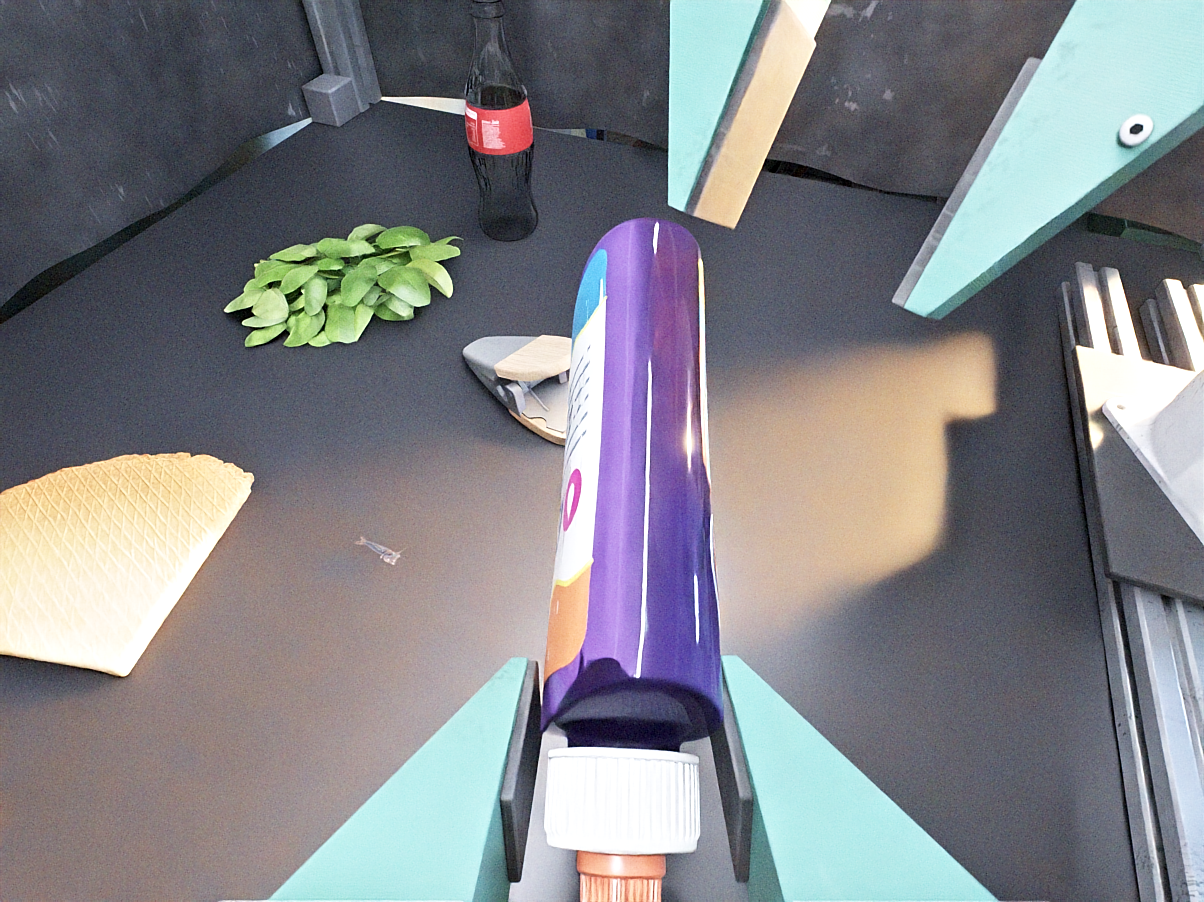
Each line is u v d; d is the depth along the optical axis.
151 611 0.315
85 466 0.378
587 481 0.117
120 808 0.269
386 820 0.088
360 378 0.437
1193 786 0.255
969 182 0.083
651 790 0.103
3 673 0.304
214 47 0.594
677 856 0.262
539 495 0.377
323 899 0.077
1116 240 0.565
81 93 0.487
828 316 0.489
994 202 0.081
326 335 0.456
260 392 0.427
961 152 0.576
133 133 0.528
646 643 0.094
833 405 0.429
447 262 0.526
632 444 0.112
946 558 0.355
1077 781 0.284
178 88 0.561
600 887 0.102
